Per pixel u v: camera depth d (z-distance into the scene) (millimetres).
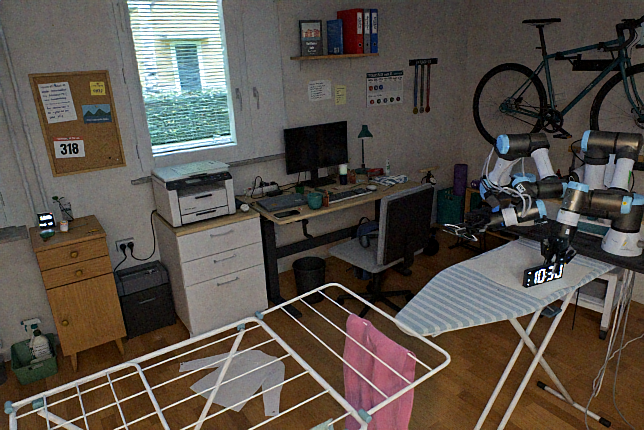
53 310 2438
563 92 3630
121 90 2746
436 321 1367
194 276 2730
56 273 2400
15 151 2490
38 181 2587
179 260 2679
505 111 3746
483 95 3945
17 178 2566
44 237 2430
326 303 3244
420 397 2333
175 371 2609
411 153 4221
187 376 2564
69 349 2535
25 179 2548
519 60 3876
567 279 1572
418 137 4219
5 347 2750
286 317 3094
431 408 2259
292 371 2566
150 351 2798
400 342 2777
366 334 1257
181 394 2429
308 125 3532
